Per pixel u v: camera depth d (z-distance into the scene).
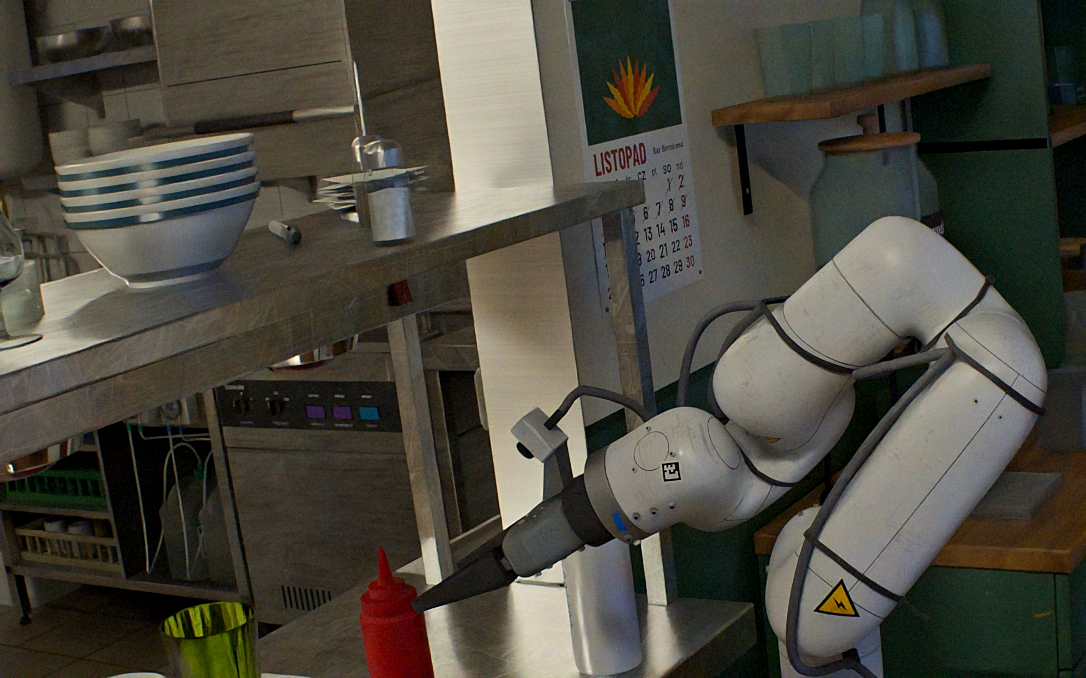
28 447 1.168
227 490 4.330
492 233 1.467
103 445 4.567
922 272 1.178
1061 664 1.986
